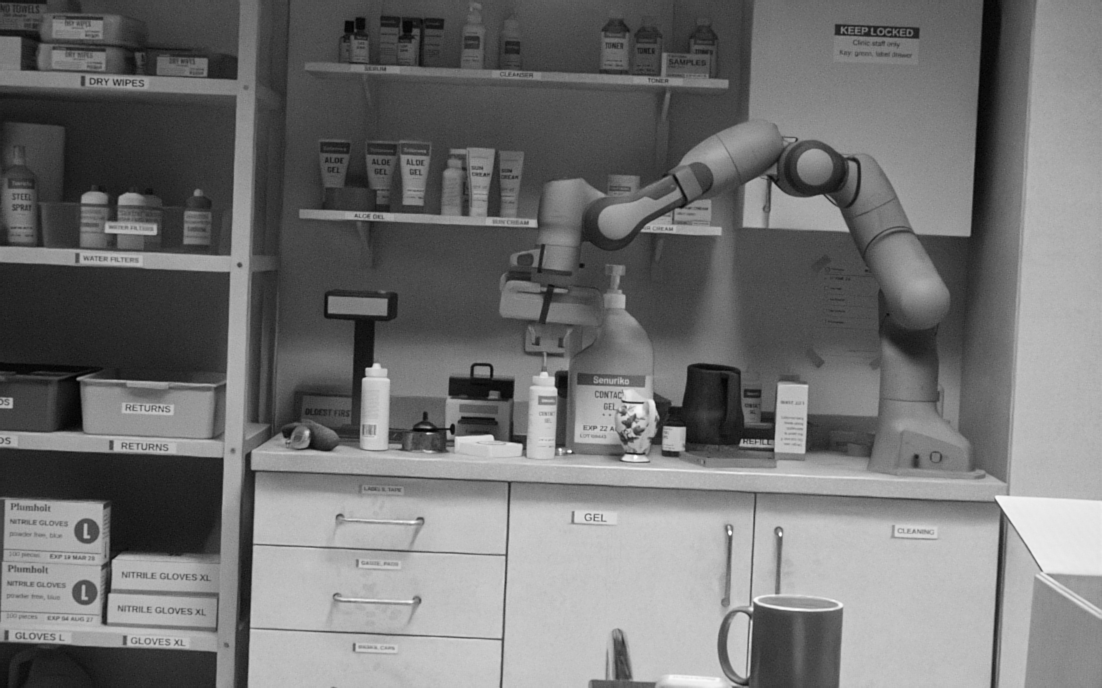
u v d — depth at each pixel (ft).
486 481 12.977
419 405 14.850
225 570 13.383
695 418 13.777
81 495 14.969
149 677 15.034
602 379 13.493
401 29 14.773
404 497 12.985
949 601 12.986
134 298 14.892
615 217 12.712
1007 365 13.264
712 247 14.833
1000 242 13.641
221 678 13.420
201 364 14.912
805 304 14.848
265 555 13.012
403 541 12.999
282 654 13.044
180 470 14.953
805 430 13.722
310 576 13.016
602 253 14.843
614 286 13.714
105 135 14.833
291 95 14.805
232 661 13.414
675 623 13.010
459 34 14.771
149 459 14.951
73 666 14.448
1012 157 13.385
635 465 13.009
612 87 14.378
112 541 14.985
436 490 12.980
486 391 14.093
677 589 12.998
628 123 14.793
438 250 14.853
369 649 13.030
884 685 13.017
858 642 13.005
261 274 14.874
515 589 13.008
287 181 14.837
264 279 14.754
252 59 13.211
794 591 12.992
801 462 13.639
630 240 12.791
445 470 12.891
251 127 13.233
